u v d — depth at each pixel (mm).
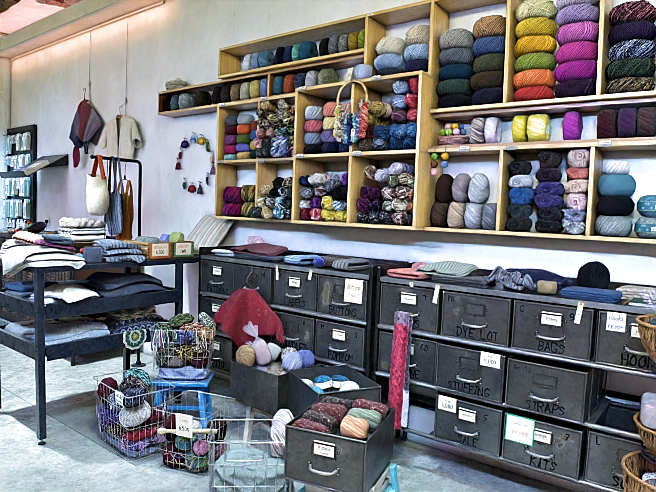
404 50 3013
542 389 2273
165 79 4539
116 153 4911
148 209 4747
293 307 3189
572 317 2231
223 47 3787
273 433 2460
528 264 2730
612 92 2320
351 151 3019
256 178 3626
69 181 5622
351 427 2076
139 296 3333
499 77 2623
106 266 3146
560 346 2264
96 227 4521
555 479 2674
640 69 2234
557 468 2256
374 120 3011
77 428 3152
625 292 2279
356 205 3053
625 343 2109
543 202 2513
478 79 2658
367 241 3331
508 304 2395
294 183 3287
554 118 2625
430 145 2860
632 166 2420
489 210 2668
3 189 6517
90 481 2549
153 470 2693
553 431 2263
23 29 5546
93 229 4449
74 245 4257
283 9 3693
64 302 2952
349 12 3354
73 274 4272
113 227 4176
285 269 3355
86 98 5359
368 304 2861
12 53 6214
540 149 2529
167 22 4502
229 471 2391
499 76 2619
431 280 2727
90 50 5290
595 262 2396
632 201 2326
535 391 2291
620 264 2466
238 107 3837
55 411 3393
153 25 4625
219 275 3581
